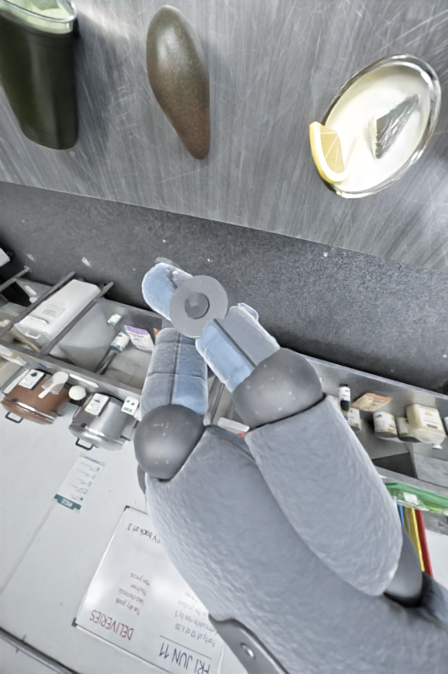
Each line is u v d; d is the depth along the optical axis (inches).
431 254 11.21
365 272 45.58
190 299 2.16
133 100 9.93
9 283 79.52
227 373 2.00
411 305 48.04
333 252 44.46
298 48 7.38
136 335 73.53
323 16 6.71
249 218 12.77
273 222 12.53
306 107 8.50
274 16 6.99
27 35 7.08
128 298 80.04
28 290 84.50
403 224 10.59
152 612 47.30
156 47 6.70
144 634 45.17
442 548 57.36
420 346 56.18
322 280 50.31
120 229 56.32
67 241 65.87
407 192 9.58
